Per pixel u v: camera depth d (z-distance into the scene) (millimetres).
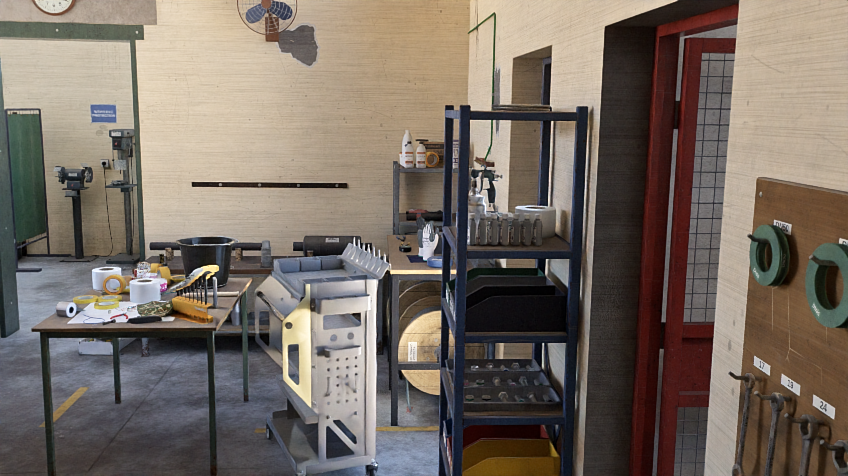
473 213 2810
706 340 2676
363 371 3829
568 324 2777
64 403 4943
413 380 4738
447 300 3193
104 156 9495
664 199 2599
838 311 1178
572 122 2934
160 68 6045
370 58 6121
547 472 2908
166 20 5993
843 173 1249
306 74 6113
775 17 1462
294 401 3952
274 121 6155
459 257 2713
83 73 9332
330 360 3755
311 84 6127
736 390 1608
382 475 4028
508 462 2890
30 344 6133
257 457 4217
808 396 1311
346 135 6203
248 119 6141
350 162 6238
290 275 4107
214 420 3944
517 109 2742
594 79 2646
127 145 9179
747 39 1569
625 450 2768
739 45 1602
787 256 1348
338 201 6281
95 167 9510
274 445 4366
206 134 6142
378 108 6184
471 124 5978
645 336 2657
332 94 6147
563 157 3070
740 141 1594
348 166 6242
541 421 2833
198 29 6016
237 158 6184
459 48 6147
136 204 9606
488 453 3047
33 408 4864
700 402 2673
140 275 4417
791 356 1363
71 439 4424
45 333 3828
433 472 4068
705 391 2697
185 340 6274
